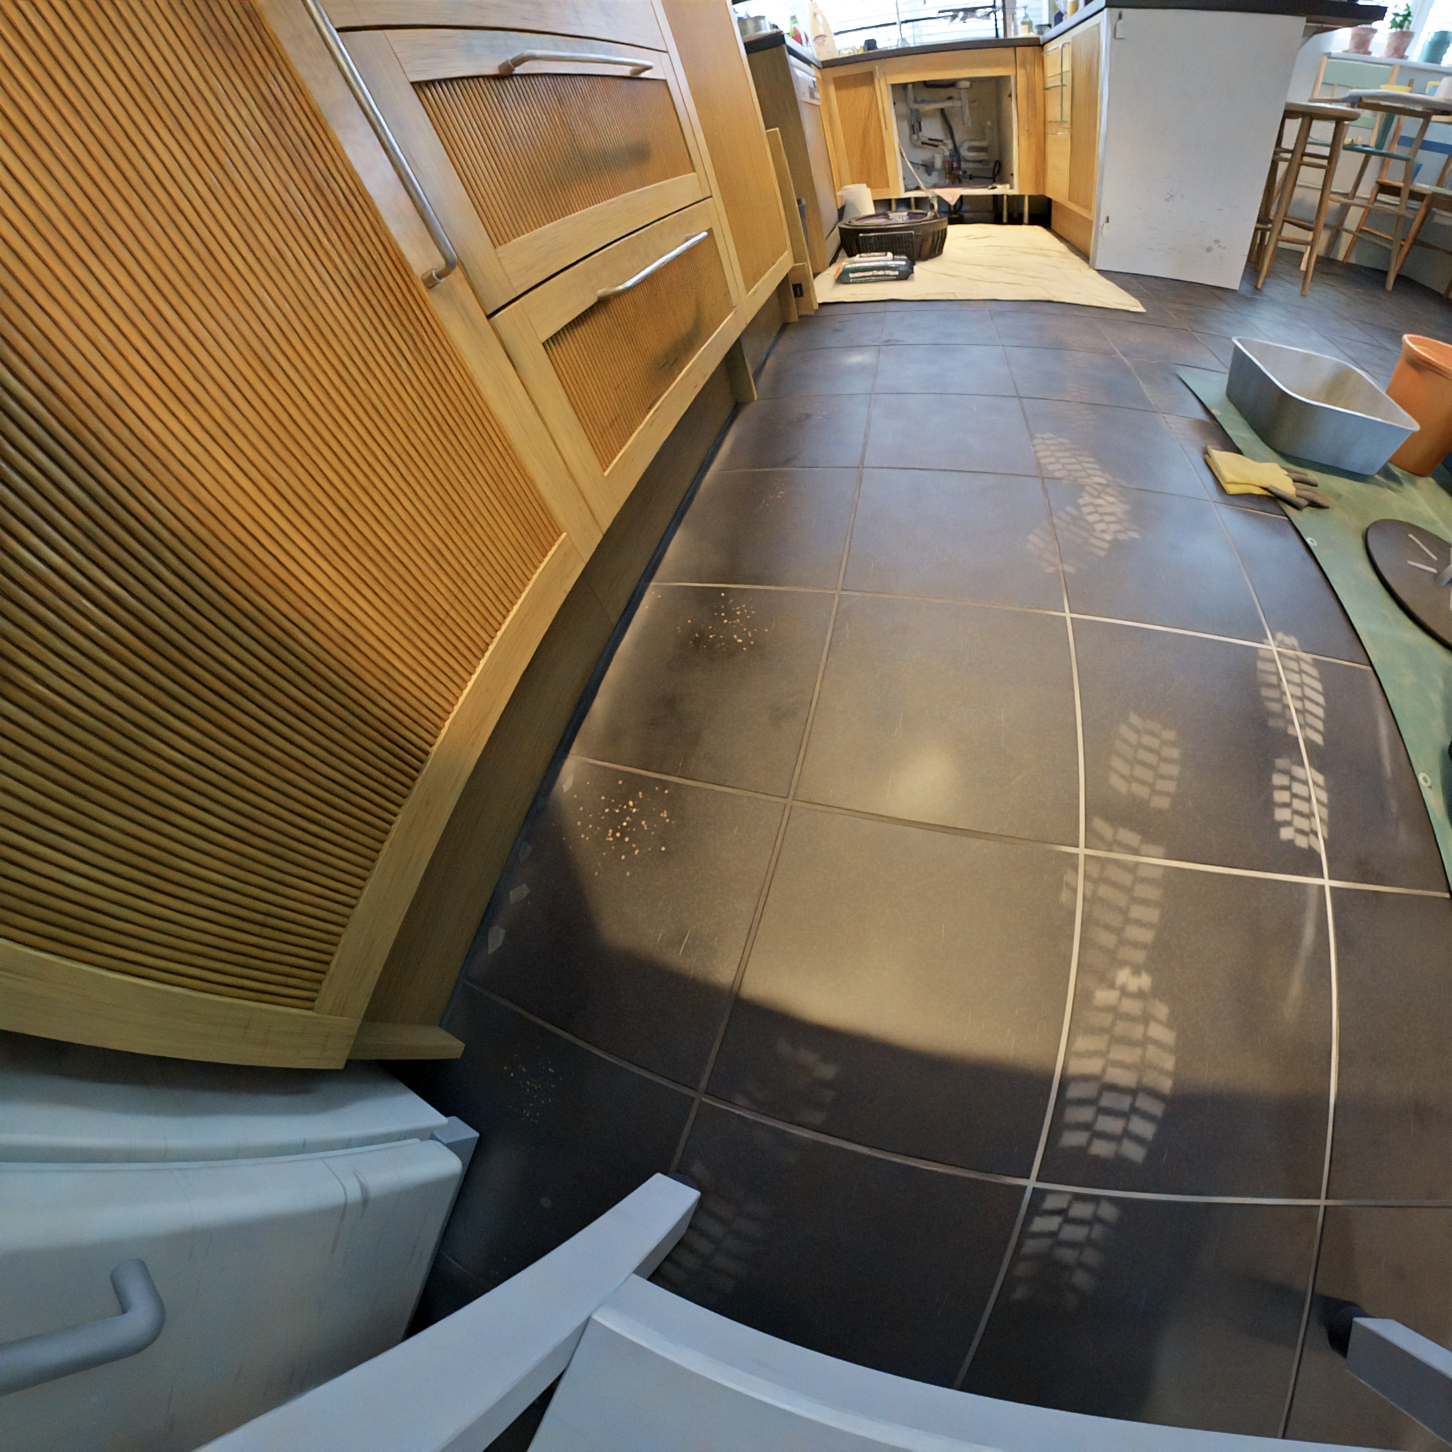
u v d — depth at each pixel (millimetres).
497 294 346
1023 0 848
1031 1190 260
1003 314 1013
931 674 542
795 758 541
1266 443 541
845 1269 268
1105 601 514
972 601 576
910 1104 333
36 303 89
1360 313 672
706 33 500
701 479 887
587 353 478
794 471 821
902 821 470
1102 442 659
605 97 371
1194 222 803
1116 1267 194
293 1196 189
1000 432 737
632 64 341
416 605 358
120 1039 160
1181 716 414
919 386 883
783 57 883
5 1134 83
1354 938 231
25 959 120
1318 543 426
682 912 487
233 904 242
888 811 478
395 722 354
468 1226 351
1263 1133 197
